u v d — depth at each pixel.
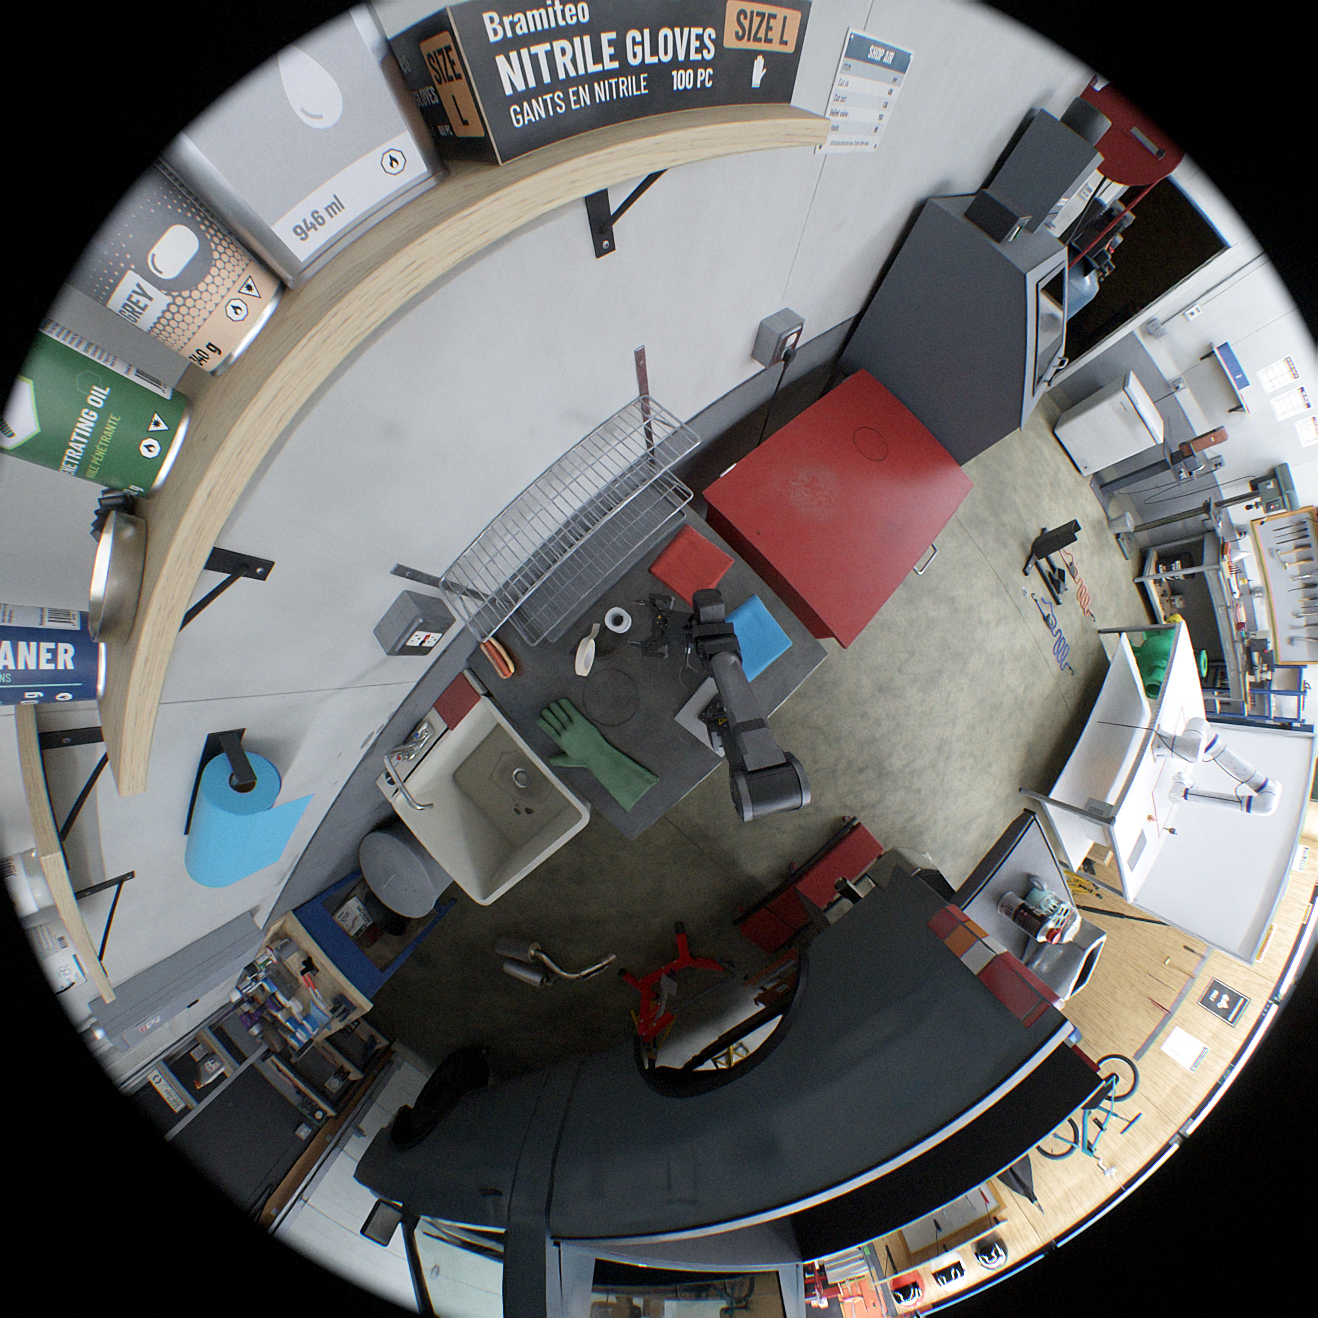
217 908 0.329
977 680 1.673
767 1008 1.084
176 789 0.184
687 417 0.659
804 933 1.609
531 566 0.699
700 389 0.594
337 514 0.251
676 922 1.605
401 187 0.053
